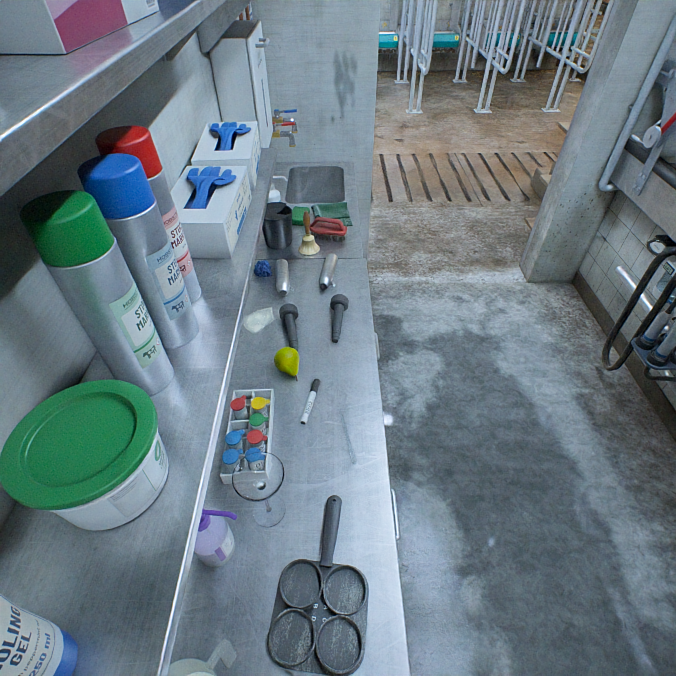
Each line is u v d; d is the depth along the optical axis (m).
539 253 2.704
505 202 3.662
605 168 2.313
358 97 2.041
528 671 1.407
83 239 0.377
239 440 0.919
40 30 0.275
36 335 0.474
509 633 1.481
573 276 2.840
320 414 1.057
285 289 1.354
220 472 0.949
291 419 1.047
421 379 2.285
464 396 2.204
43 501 0.345
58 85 0.235
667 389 2.064
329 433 1.019
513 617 1.514
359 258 1.532
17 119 0.197
